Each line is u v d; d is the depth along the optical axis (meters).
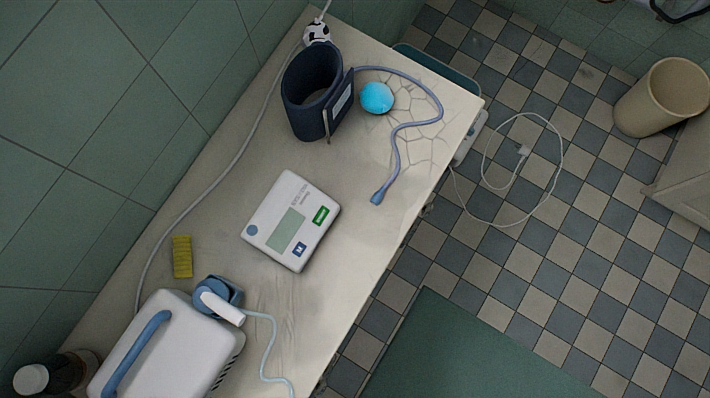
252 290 0.748
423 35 1.736
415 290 1.536
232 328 0.684
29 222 0.525
